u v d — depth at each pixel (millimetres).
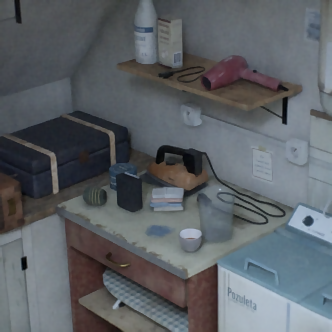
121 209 3176
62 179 3358
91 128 3526
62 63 3747
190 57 3279
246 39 3095
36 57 3564
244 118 3210
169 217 3111
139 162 3596
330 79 2528
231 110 3247
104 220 3103
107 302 3364
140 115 3638
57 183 3341
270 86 2910
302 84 2969
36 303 3350
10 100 3736
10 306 3270
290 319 2621
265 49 3044
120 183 3147
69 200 3251
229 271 2767
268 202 3183
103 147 3466
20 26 3272
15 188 3064
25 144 3383
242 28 3094
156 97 3533
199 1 3209
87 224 3100
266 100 2863
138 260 2966
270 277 2699
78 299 3390
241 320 2784
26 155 3297
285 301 2616
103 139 3451
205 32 3231
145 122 3627
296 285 2655
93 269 3403
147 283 2966
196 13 3237
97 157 3454
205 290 2877
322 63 2541
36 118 3852
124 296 3237
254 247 2867
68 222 3215
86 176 3440
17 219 3108
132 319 3257
